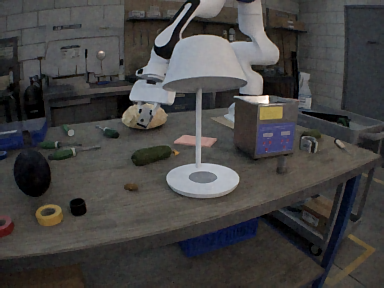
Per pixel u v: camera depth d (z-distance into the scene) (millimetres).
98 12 2763
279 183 695
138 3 2905
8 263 383
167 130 1188
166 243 520
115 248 473
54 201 593
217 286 1038
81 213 544
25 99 2691
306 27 3932
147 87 1000
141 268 1144
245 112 857
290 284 1009
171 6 3085
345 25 3217
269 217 1890
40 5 2429
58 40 2632
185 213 569
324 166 794
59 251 428
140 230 507
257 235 1379
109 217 546
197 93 695
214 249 1267
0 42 2330
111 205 593
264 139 825
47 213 533
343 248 1457
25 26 2432
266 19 3723
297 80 4168
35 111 2594
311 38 3897
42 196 611
